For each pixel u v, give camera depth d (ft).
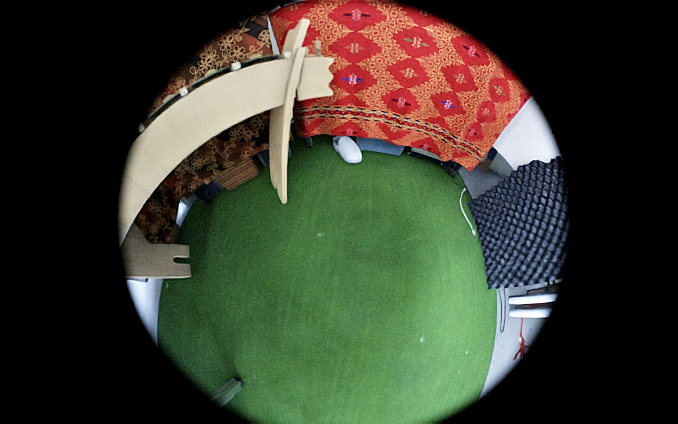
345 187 1.689
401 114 1.243
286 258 1.207
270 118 0.987
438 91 0.802
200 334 0.553
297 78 0.515
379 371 0.643
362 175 1.822
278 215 1.452
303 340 0.813
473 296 0.941
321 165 1.919
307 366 0.664
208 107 0.315
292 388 0.486
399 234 1.375
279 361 0.654
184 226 1.274
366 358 0.733
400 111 1.217
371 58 0.659
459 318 0.838
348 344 0.815
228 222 1.373
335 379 0.599
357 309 0.993
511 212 0.801
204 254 1.106
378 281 1.126
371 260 1.230
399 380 0.554
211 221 1.365
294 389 0.482
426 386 0.439
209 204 1.526
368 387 0.537
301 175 1.799
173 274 0.648
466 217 1.536
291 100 0.646
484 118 0.780
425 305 0.977
